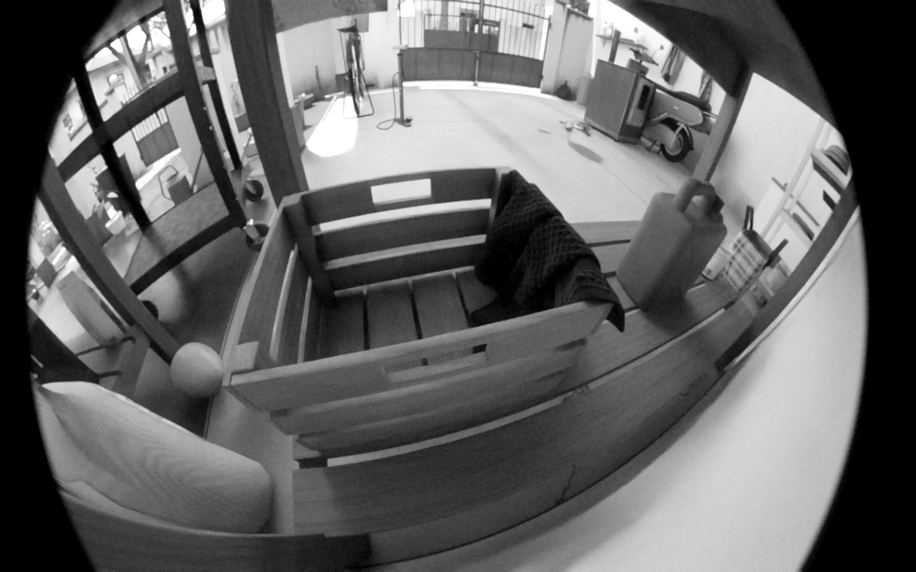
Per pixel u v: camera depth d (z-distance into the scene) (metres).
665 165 2.073
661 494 0.168
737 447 0.119
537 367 0.260
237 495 0.284
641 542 0.112
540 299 0.323
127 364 0.328
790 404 0.082
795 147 0.789
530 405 0.355
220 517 0.241
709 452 0.165
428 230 0.409
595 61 3.191
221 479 0.265
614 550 0.126
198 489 0.210
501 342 0.196
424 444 0.514
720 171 1.811
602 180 1.419
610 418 0.334
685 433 0.328
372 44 2.757
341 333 0.398
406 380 0.200
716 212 0.339
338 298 0.441
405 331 0.406
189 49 0.315
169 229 0.683
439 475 0.293
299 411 0.203
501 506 0.440
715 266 0.507
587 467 0.478
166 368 0.534
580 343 0.259
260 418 0.507
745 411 0.166
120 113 0.244
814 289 0.209
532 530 0.326
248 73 0.217
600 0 2.485
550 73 3.499
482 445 0.317
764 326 0.419
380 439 0.298
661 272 0.390
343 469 0.287
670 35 0.279
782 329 0.286
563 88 3.537
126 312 0.341
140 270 0.536
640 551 0.102
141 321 0.391
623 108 1.934
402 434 0.302
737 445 0.122
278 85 0.258
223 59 2.047
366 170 1.287
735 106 0.369
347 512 0.256
